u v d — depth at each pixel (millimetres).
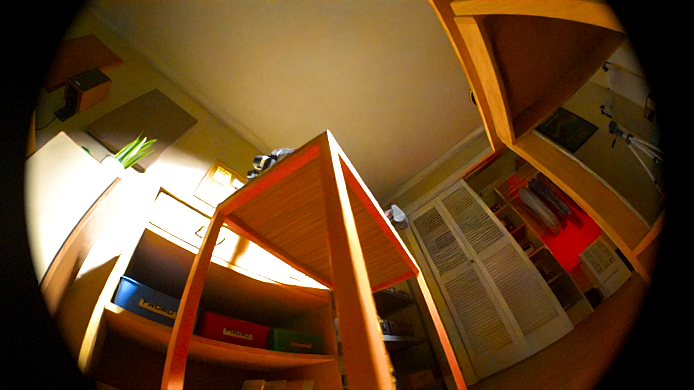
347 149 2454
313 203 613
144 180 946
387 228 696
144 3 1068
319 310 919
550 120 1836
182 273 627
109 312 282
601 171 1212
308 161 490
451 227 2200
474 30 400
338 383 634
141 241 500
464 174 2430
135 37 1229
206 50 1528
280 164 505
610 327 404
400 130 2396
